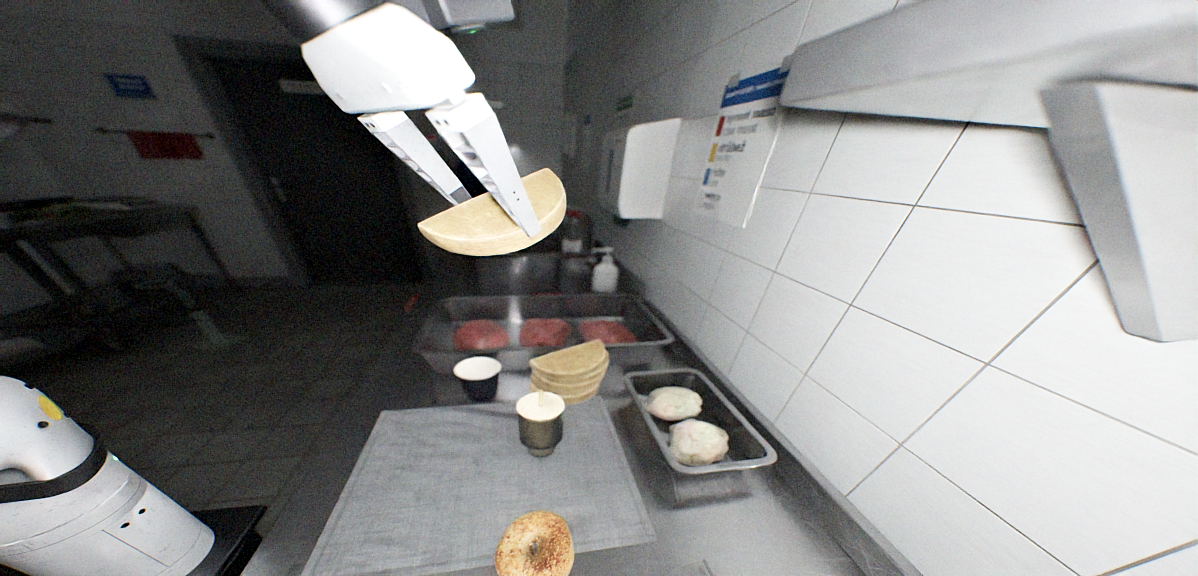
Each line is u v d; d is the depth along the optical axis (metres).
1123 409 0.249
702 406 0.666
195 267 2.891
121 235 2.183
